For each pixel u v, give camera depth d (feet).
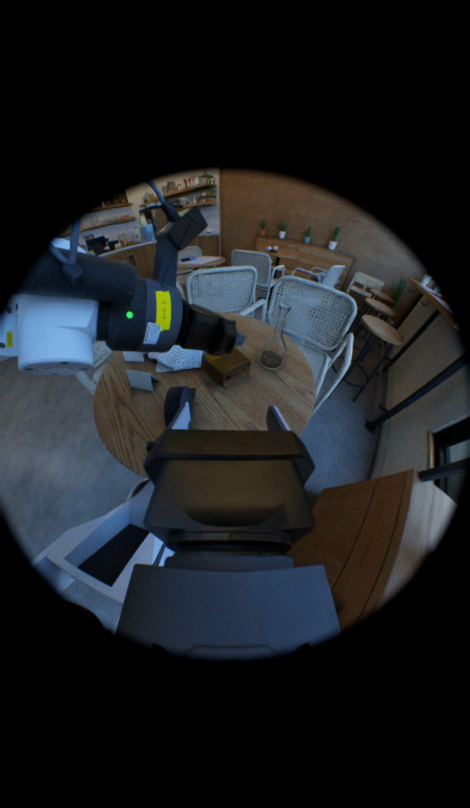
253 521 0.187
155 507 0.208
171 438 0.324
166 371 1.222
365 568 0.888
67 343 0.302
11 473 2.747
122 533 0.788
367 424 3.685
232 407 1.059
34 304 0.230
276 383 1.174
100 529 0.636
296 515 0.201
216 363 1.084
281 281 2.443
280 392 1.130
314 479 3.038
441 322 2.533
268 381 1.183
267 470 0.270
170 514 0.202
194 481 0.251
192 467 0.274
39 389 4.389
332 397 4.162
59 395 4.203
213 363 1.084
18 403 4.052
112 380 1.199
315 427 3.671
